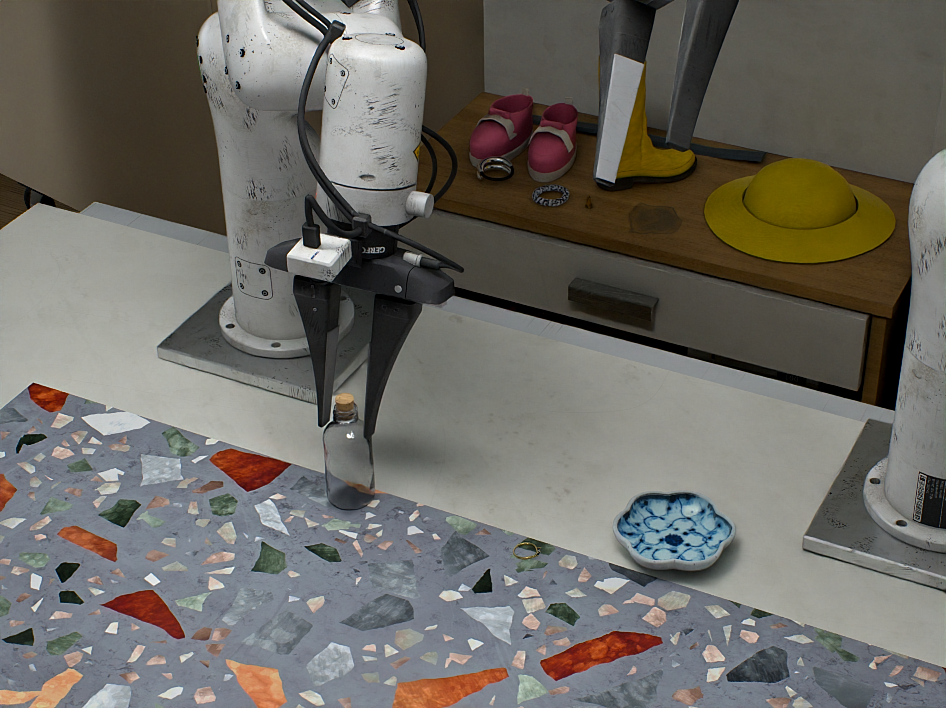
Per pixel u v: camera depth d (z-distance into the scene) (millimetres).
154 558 1446
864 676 1327
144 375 1661
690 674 1331
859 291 2436
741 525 1474
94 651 1359
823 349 2477
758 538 1461
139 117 3064
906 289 2461
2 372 1668
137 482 1526
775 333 2499
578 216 2611
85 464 1547
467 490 1516
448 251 2692
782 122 2740
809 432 1576
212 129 2945
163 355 1677
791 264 2495
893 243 2537
